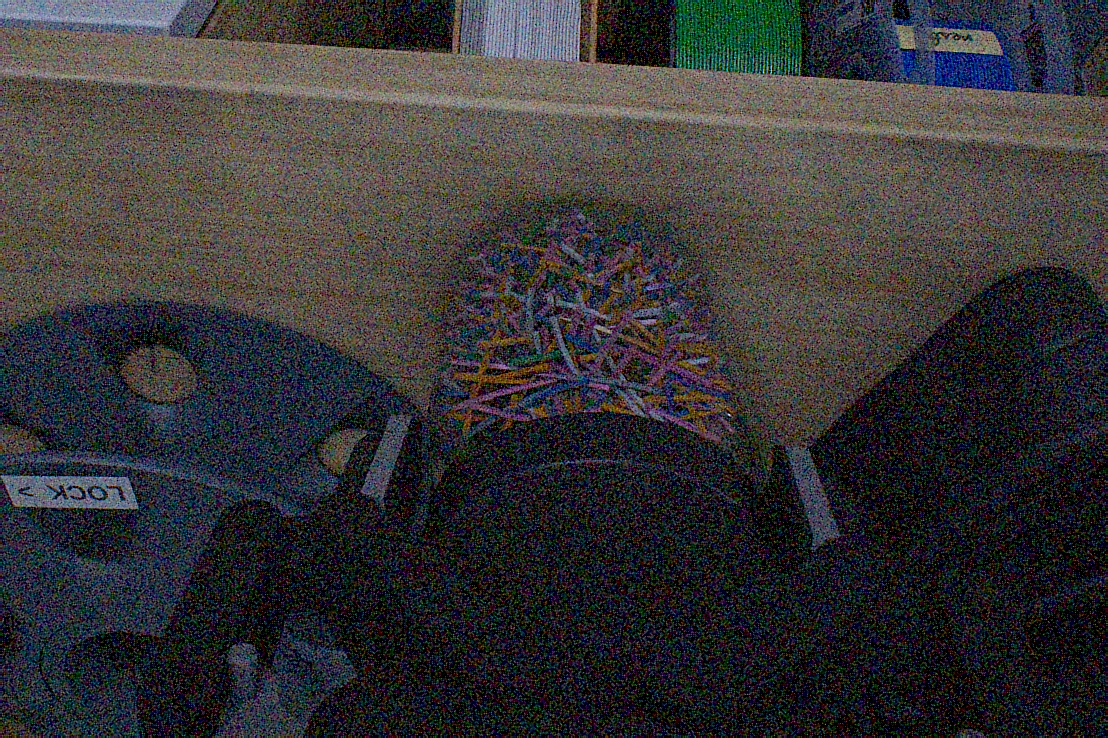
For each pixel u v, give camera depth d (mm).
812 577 181
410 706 156
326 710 156
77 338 331
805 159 271
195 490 268
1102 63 494
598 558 220
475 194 289
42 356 337
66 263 320
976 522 251
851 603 174
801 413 316
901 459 281
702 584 220
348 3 748
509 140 279
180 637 170
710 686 146
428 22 1173
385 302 313
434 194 291
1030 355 259
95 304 325
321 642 399
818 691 170
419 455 247
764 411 317
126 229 310
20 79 288
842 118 269
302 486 354
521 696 149
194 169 296
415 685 160
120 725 333
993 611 170
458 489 220
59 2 327
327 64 292
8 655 319
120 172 300
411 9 1167
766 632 161
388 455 227
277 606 203
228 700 166
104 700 335
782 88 283
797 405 315
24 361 339
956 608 171
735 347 306
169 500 271
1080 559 254
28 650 316
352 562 190
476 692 150
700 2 488
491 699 149
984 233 276
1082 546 253
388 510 213
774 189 277
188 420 344
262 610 203
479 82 283
